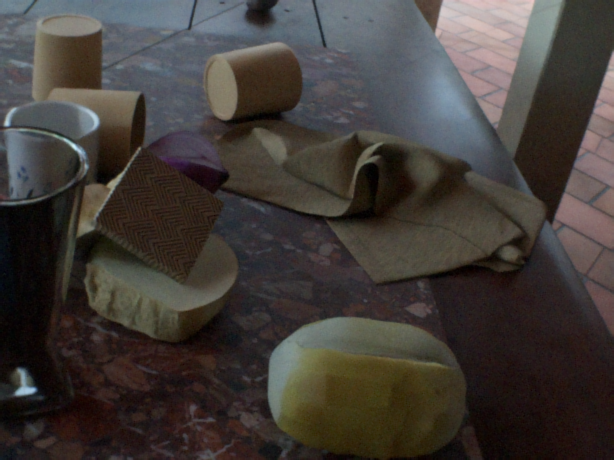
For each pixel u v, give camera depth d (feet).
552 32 6.184
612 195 8.875
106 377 1.629
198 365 1.715
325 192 2.454
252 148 2.622
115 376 1.637
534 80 6.495
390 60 3.667
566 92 6.467
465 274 2.219
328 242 2.229
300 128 2.779
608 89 12.386
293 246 2.182
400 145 2.462
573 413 1.780
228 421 1.588
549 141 6.723
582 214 8.314
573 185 8.903
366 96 3.208
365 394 1.468
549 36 6.240
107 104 2.197
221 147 2.583
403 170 2.499
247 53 2.713
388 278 2.116
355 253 2.191
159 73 3.062
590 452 1.673
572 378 1.893
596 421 1.766
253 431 1.577
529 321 2.074
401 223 2.358
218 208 1.891
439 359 1.590
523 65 6.762
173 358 1.719
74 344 1.696
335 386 1.474
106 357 1.681
